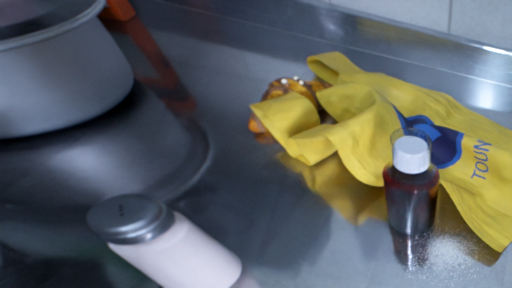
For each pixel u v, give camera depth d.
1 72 0.298
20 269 0.278
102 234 0.209
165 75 0.447
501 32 0.546
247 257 0.321
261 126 0.408
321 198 0.378
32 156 0.340
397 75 0.554
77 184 0.331
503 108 0.558
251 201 0.358
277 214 0.355
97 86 0.361
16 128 0.331
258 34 0.545
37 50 0.308
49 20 0.299
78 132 0.367
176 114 0.410
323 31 0.558
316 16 0.538
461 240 0.382
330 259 0.337
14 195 0.313
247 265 0.317
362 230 0.364
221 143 0.397
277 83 0.417
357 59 0.558
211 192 0.355
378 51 0.577
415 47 0.563
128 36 0.479
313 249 0.340
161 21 0.515
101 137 0.369
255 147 0.404
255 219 0.347
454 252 0.371
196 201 0.346
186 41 0.498
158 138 0.384
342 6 0.535
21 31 0.285
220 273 0.281
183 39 0.499
